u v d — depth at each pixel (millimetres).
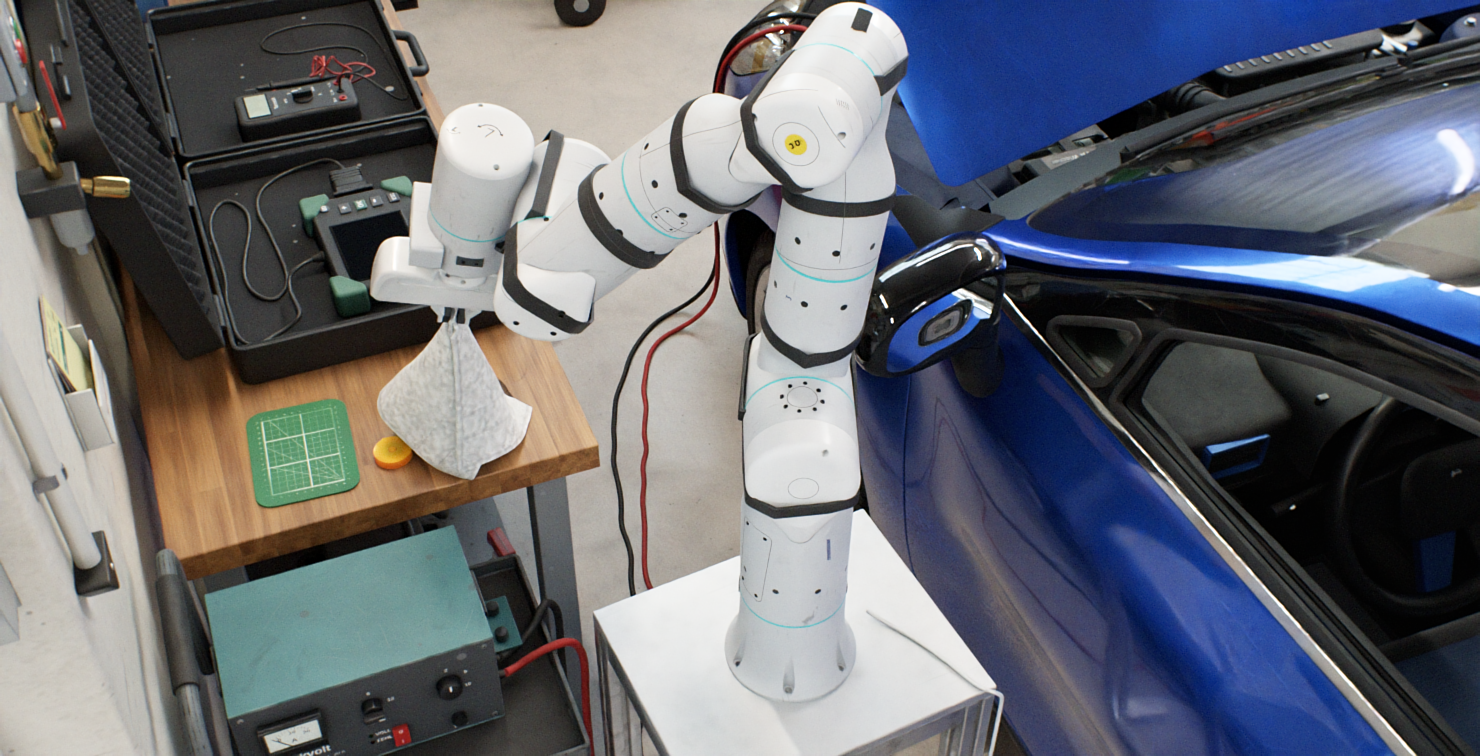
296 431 2108
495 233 1690
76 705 1476
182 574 1881
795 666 1813
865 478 2701
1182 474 1898
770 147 1352
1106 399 2015
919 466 2494
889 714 1825
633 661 1877
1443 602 2162
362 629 1835
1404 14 2540
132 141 2173
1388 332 1669
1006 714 2518
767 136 1346
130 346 2234
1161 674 1916
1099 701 2092
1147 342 1962
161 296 2019
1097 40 2421
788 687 1840
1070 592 2090
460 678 1853
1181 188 2384
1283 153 2435
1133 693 1995
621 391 3416
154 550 2177
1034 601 2203
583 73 4344
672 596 1949
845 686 1853
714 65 4380
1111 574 1979
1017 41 2402
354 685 1791
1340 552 2074
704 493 3197
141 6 2832
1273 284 1817
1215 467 2104
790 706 1832
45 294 1783
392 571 1898
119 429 2154
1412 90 2544
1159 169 2387
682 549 3088
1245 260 1882
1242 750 1790
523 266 1572
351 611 1854
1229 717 1808
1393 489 2104
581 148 1664
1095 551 2006
